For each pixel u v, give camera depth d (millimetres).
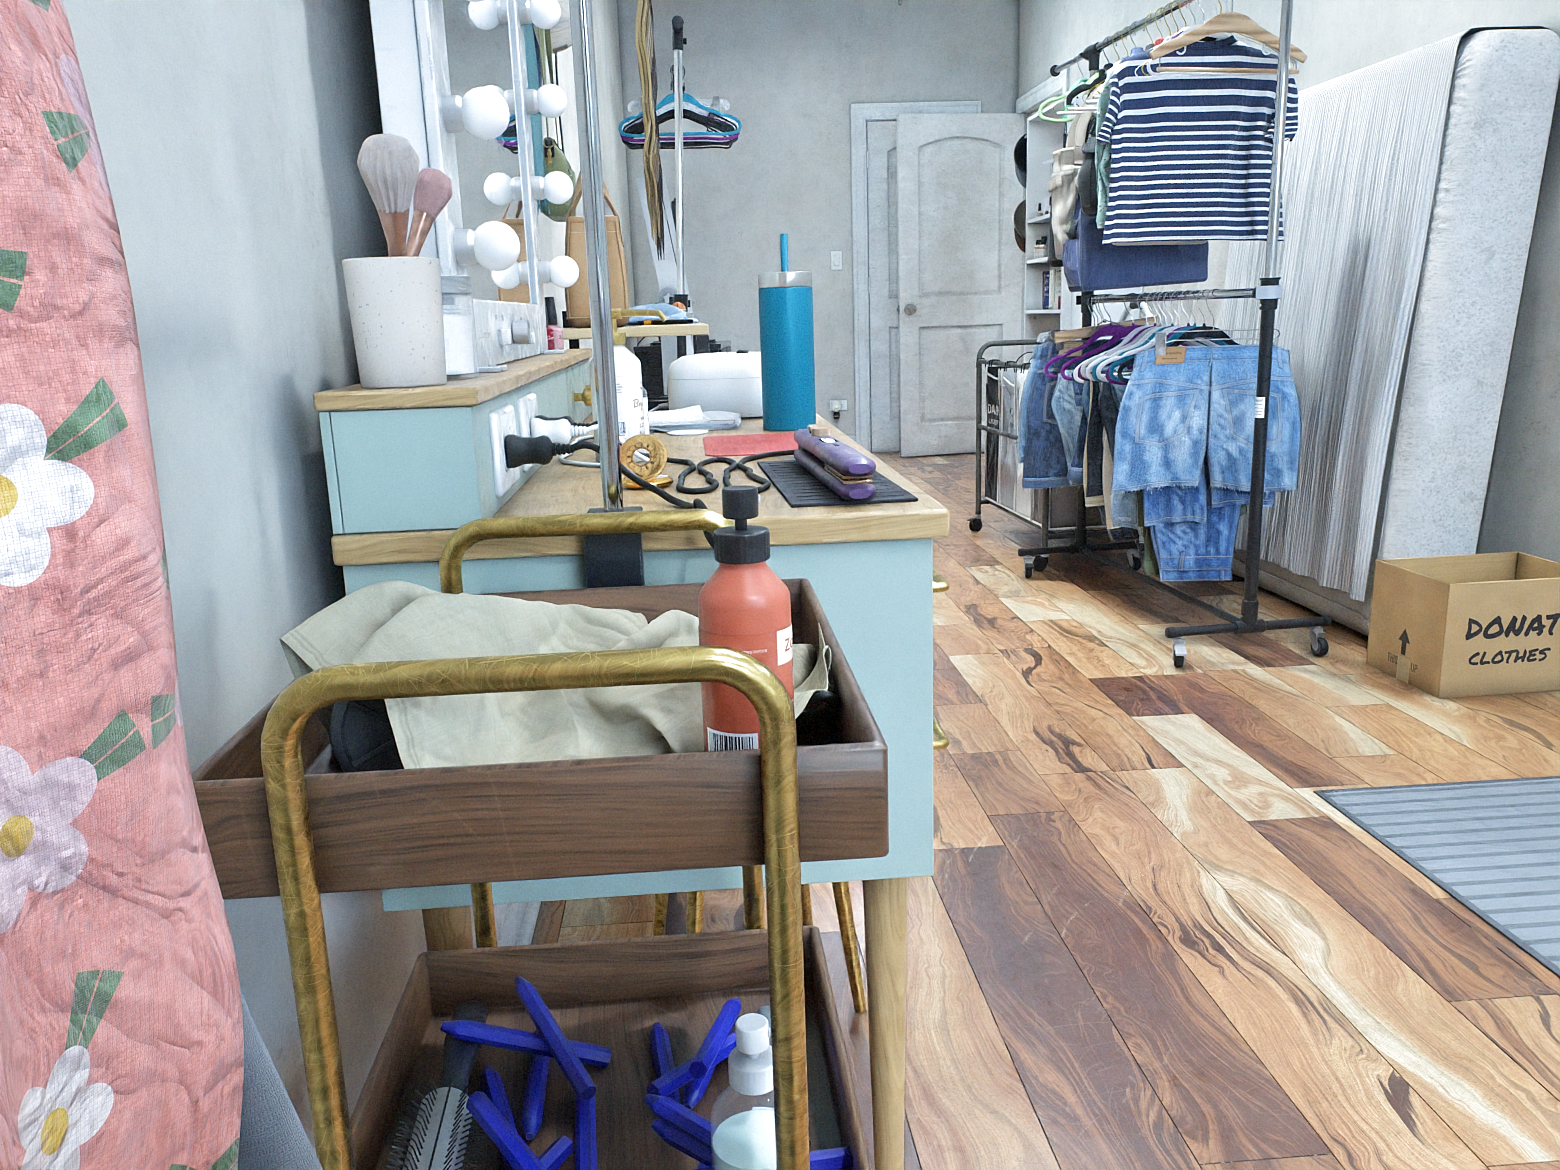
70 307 242
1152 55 2947
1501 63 2818
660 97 7256
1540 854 1983
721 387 1802
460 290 1003
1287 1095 1412
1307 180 3507
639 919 1873
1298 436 3215
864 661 979
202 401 763
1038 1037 1537
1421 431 3023
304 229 988
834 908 1887
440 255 1076
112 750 255
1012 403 4659
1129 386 3214
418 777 521
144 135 700
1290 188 3626
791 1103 553
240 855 523
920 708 992
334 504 912
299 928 515
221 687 771
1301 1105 1392
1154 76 3086
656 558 946
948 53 7321
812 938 926
